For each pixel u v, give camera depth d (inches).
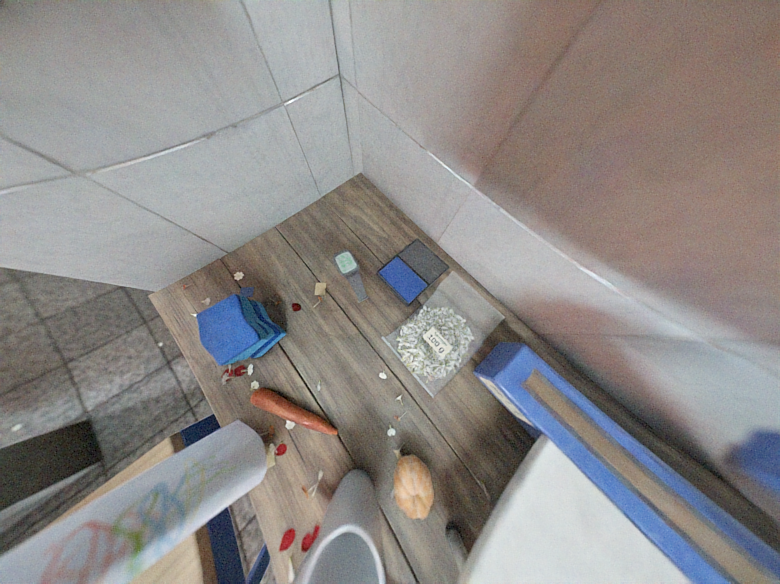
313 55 12.22
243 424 11.73
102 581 6.73
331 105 14.64
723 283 7.13
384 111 12.47
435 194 13.42
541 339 14.32
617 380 12.34
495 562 8.70
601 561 8.92
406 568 10.67
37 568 6.90
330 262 16.10
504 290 14.22
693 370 9.39
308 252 16.37
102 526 7.49
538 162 8.05
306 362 13.53
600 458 9.86
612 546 9.05
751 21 5.01
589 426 10.21
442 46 8.35
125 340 41.41
